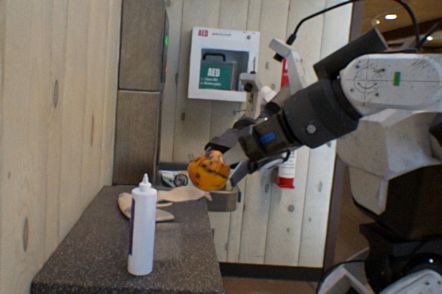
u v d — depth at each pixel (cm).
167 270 67.5
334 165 233.5
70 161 79.4
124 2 127.9
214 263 71.5
